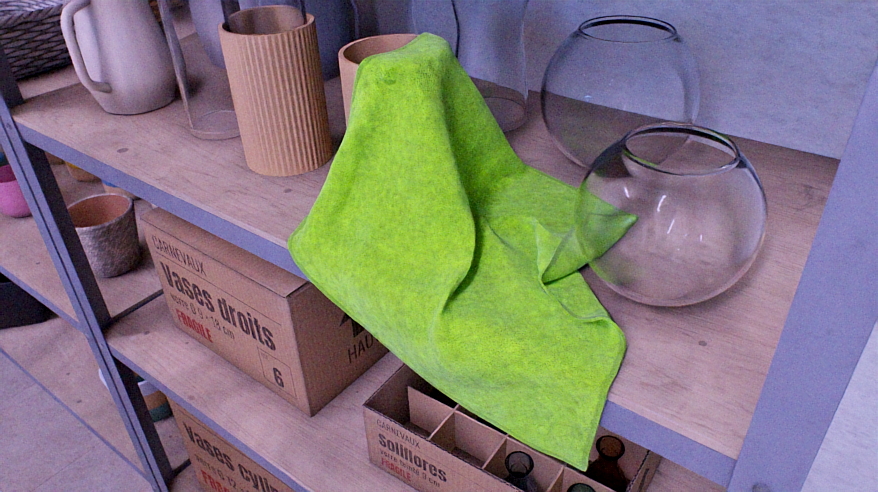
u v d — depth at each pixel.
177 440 1.436
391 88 0.530
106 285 1.216
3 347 1.707
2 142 0.933
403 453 0.805
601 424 0.451
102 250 1.192
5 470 1.529
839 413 0.838
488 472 0.722
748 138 0.747
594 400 0.440
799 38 0.670
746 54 0.707
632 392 0.431
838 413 0.839
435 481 0.792
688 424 0.408
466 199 0.542
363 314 0.560
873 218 0.282
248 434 0.915
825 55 0.663
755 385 0.433
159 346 1.072
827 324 0.316
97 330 1.082
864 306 0.302
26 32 0.966
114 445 1.430
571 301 0.498
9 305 1.728
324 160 0.718
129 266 1.246
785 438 0.361
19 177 0.959
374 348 1.005
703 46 0.731
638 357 0.457
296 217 0.628
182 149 0.763
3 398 1.719
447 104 0.563
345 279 0.555
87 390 1.570
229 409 0.955
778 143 0.730
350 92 0.560
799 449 0.359
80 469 1.525
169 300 1.071
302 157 0.695
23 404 1.700
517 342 0.470
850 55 0.650
